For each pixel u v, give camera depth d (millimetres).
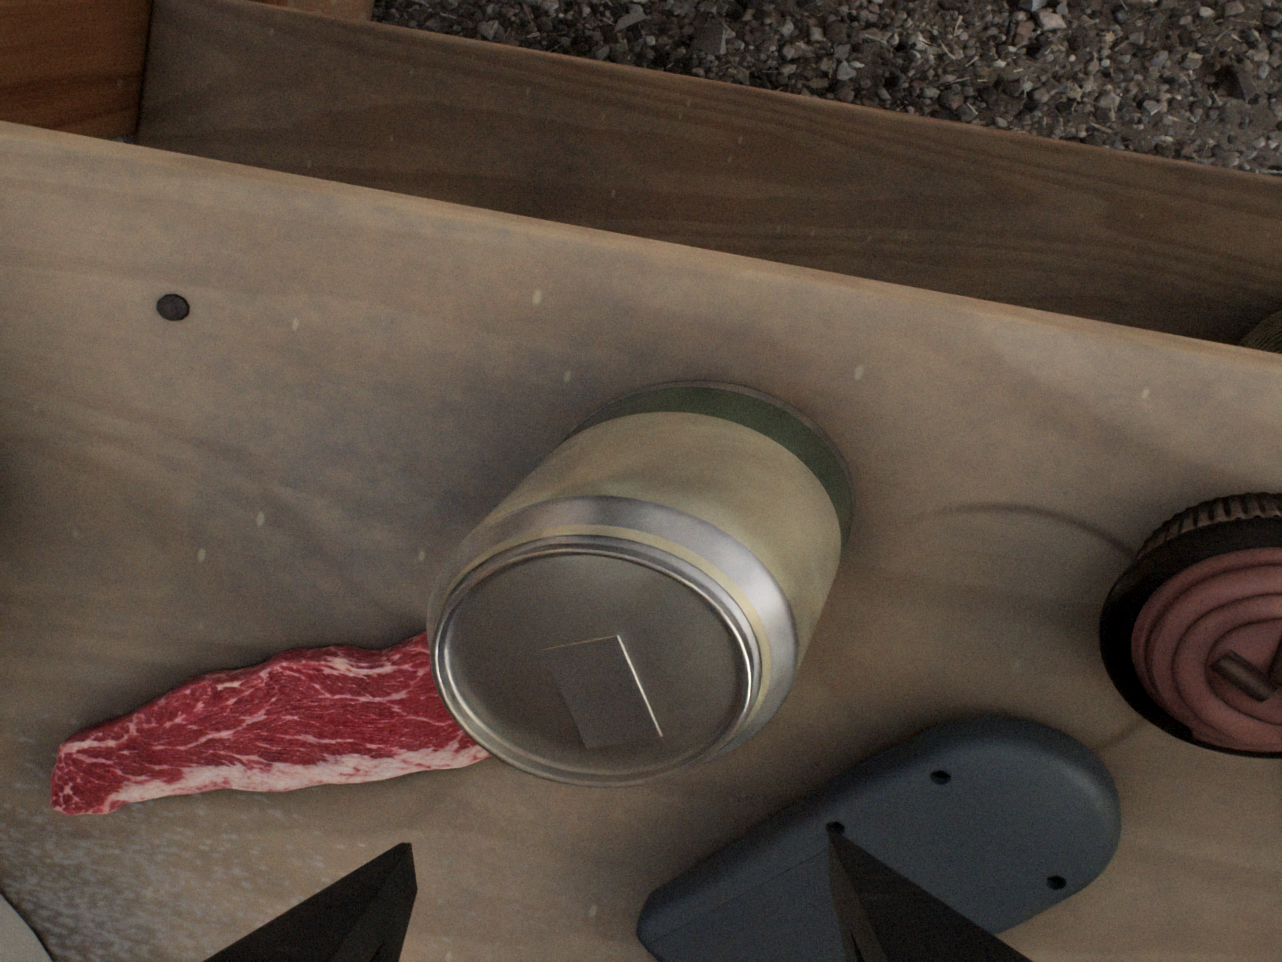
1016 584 452
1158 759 461
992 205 935
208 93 990
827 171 944
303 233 454
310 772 495
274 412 472
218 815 519
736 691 342
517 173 974
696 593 333
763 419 413
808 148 942
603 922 508
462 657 350
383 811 508
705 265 439
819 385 443
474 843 506
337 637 492
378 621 488
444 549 477
